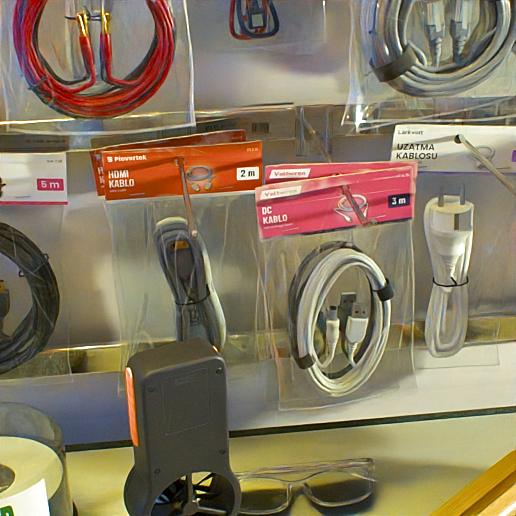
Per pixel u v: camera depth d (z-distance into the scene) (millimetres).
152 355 737
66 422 975
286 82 855
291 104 864
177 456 757
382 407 1016
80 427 979
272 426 1009
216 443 769
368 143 889
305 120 847
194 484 827
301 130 849
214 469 778
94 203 880
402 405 1018
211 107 856
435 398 1020
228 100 855
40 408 964
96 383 960
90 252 900
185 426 749
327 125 850
